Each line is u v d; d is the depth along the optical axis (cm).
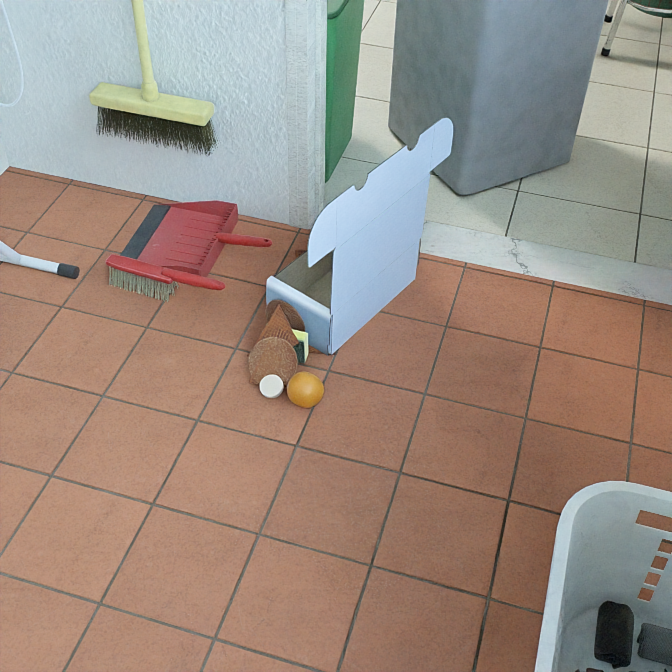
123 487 162.1
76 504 159.4
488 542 155.7
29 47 202.1
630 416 176.0
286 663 140.0
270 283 183.6
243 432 171.6
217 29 184.7
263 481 163.6
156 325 190.9
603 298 199.5
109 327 190.2
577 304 198.0
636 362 186.1
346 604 147.1
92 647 141.1
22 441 168.9
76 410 174.4
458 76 205.3
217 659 140.2
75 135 216.0
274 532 156.3
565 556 124.4
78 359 183.7
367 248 175.9
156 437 170.2
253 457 167.4
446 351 187.3
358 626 144.4
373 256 179.8
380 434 171.7
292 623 144.6
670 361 186.5
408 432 172.2
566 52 206.6
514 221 218.0
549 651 114.8
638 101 257.5
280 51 183.9
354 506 160.3
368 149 238.1
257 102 194.1
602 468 167.2
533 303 197.9
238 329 190.6
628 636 138.6
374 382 181.1
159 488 162.2
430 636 143.5
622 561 140.5
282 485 163.1
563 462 167.9
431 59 212.9
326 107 209.5
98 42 195.6
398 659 140.8
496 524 158.3
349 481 164.0
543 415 175.8
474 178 219.4
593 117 251.2
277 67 186.7
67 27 195.3
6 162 228.2
